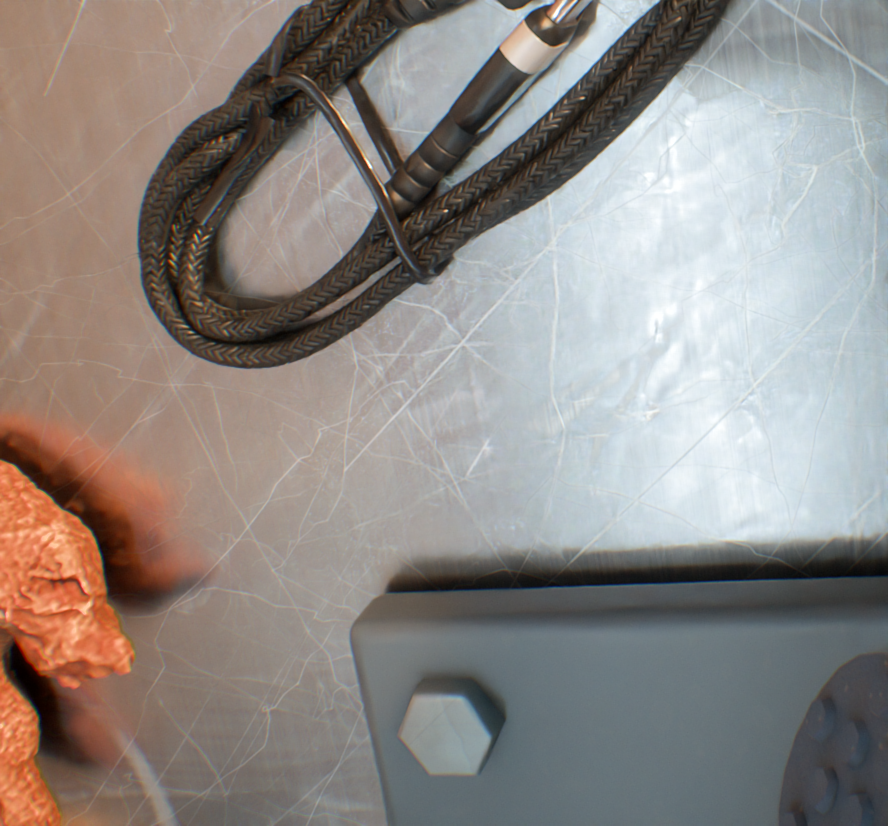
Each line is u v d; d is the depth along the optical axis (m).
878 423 0.176
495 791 0.188
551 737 0.184
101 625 0.195
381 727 0.189
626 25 0.170
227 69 0.182
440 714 0.181
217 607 0.204
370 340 0.188
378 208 0.176
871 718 0.086
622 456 0.185
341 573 0.198
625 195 0.176
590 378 0.183
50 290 0.196
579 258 0.179
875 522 0.180
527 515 0.190
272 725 0.208
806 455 0.180
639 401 0.182
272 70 0.171
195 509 0.201
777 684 0.175
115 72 0.186
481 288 0.183
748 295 0.176
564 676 0.181
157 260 0.184
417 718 0.182
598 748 0.183
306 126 0.182
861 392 0.176
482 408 0.187
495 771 0.187
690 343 0.179
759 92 0.169
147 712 0.212
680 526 0.186
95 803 0.218
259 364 0.184
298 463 0.195
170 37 0.183
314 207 0.185
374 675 0.187
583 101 0.170
